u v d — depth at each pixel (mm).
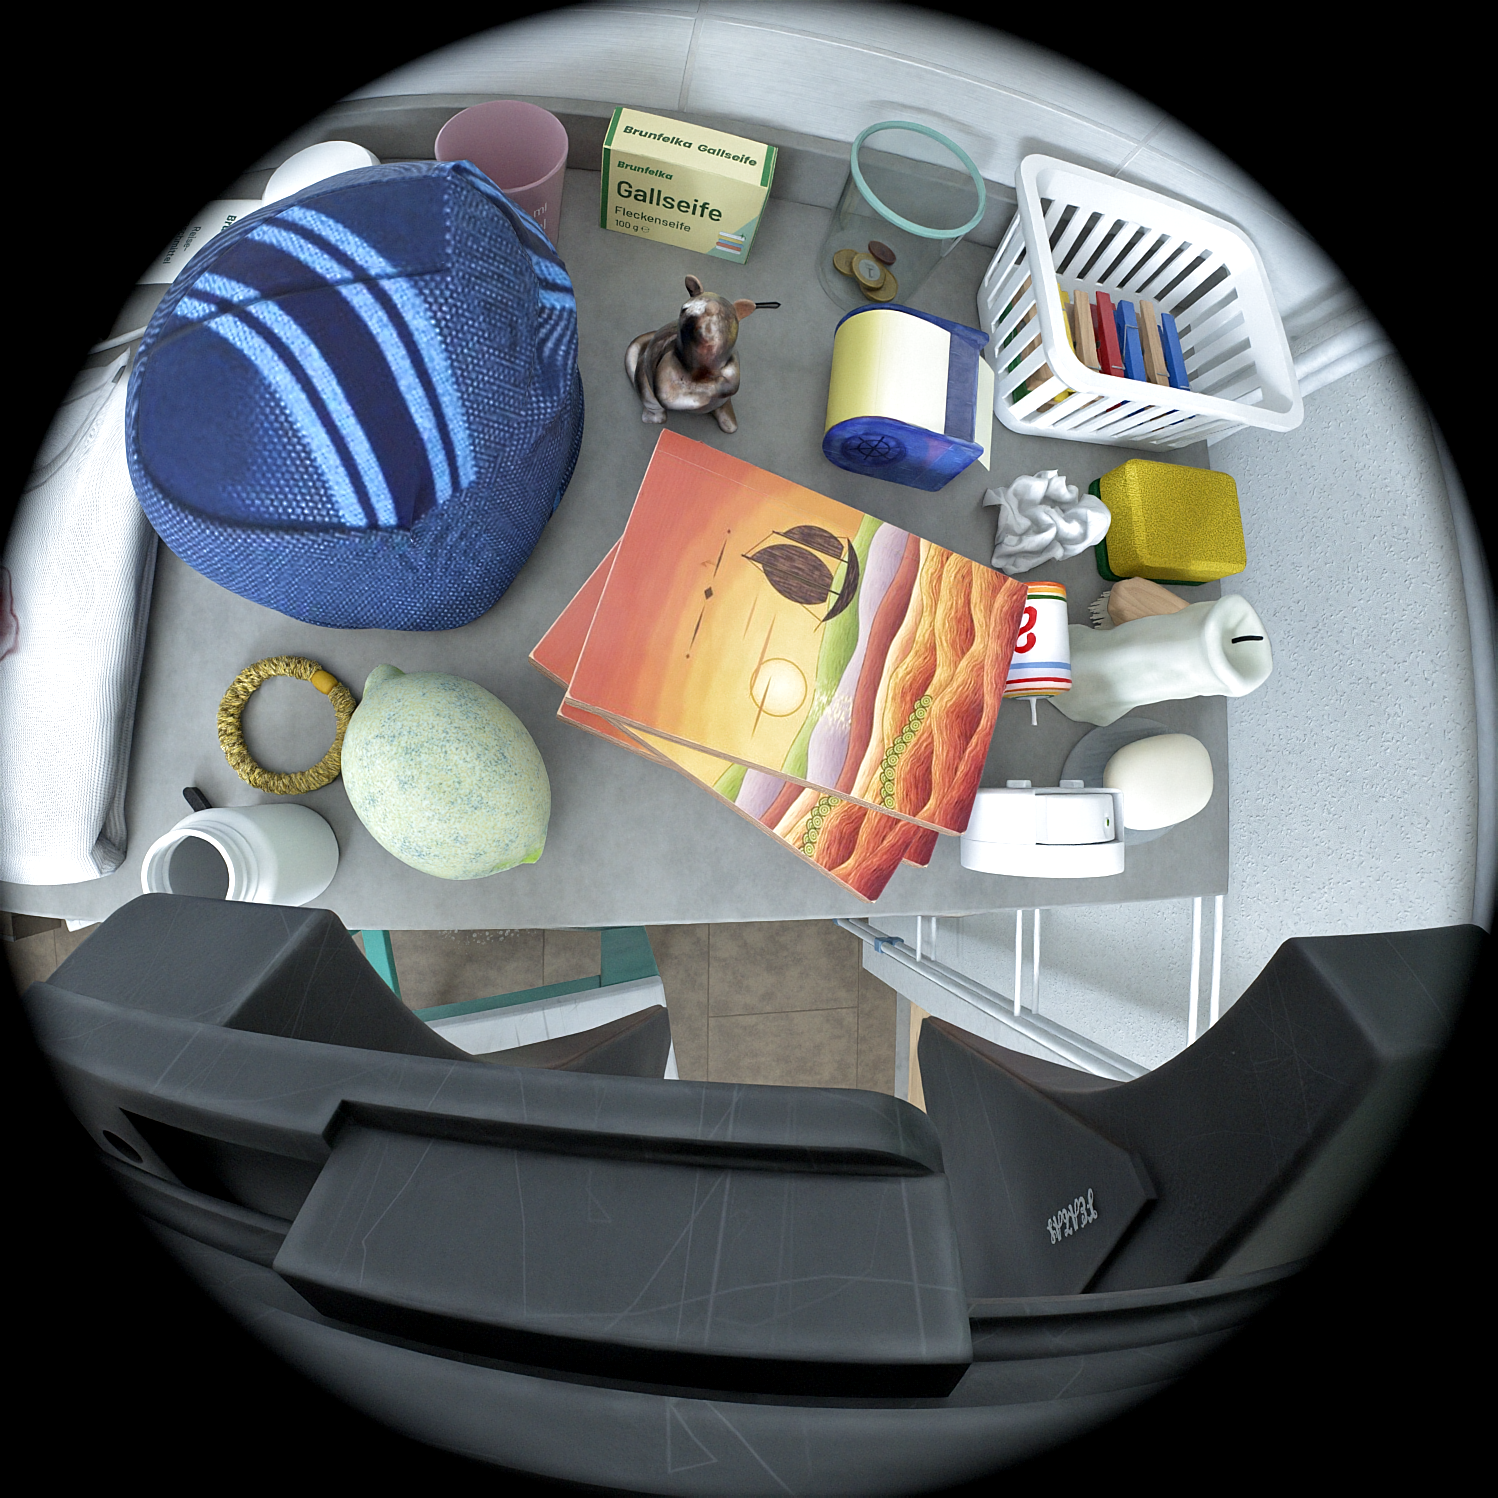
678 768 299
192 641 287
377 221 184
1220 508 373
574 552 328
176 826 223
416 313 193
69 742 253
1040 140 315
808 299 361
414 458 217
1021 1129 81
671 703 284
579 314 333
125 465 260
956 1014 949
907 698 308
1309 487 460
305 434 199
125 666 264
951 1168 113
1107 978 676
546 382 235
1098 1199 60
